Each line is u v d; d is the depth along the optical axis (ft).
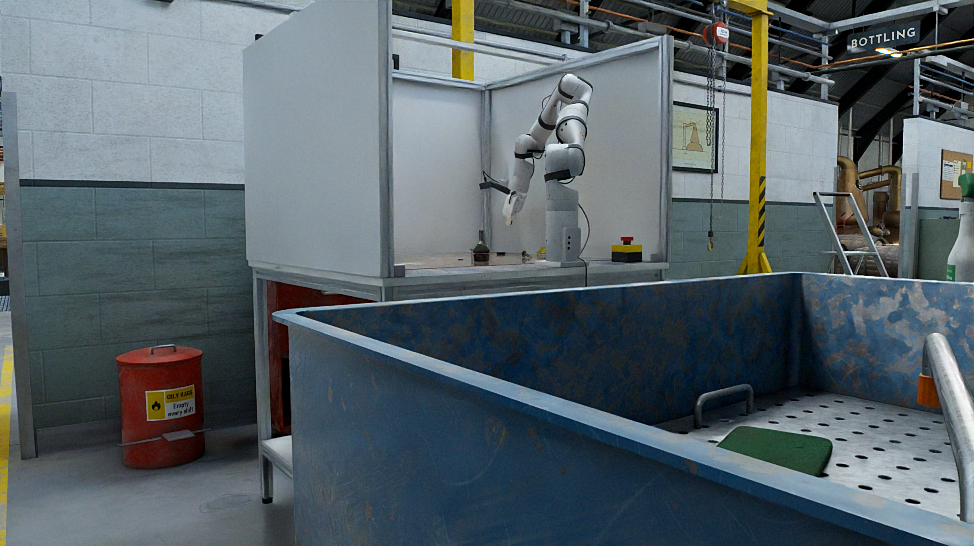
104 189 9.263
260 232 7.032
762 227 15.608
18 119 8.608
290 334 1.699
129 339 9.574
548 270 5.945
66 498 7.641
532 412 0.849
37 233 8.827
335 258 5.565
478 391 0.947
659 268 6.855
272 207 6.708
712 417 2.610
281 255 6.566
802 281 3.089
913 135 22.441
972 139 25.200
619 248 6.862
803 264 19.722
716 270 17.301
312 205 5.897
